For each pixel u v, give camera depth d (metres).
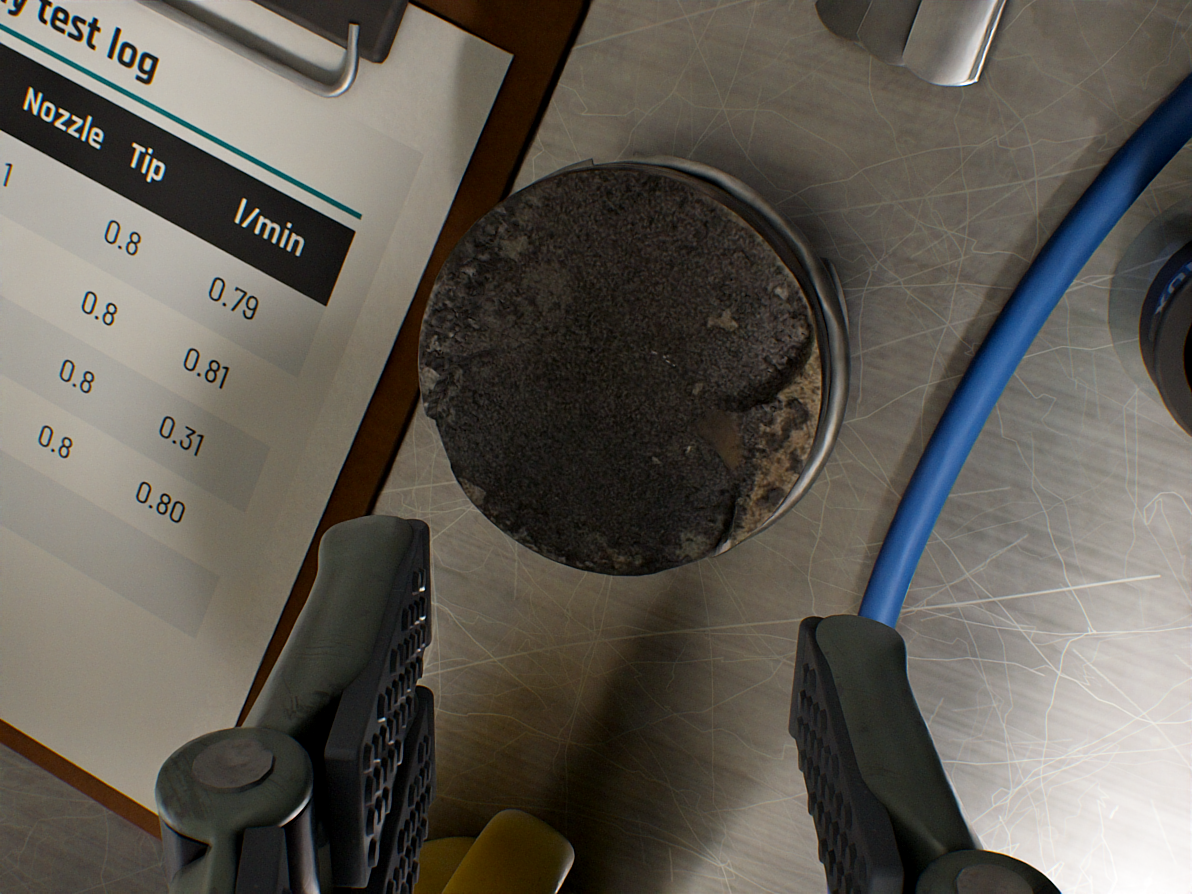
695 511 0.266
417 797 0.184
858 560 0.300
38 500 0.351
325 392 0.321
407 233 0.306
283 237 0.315
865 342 0.289
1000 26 0.267
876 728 0.167
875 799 0.157
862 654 0.180
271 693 0.152
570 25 0.286
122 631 0.354
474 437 0.274
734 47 0.281
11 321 0.341
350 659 0.155
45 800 0.381
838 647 0.181
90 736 0.365
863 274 0.285
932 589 0.297
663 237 0.252
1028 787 0.302
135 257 0.327
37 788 0.380
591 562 0.273
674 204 0.250
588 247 0.257
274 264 0.317
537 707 0.331
